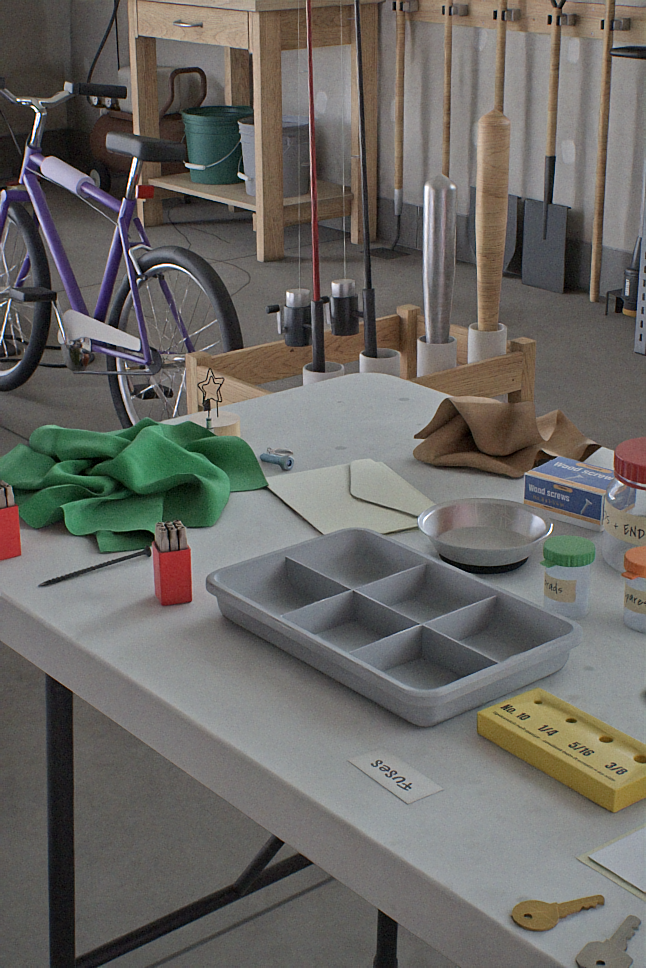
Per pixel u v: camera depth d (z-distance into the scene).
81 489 1.389
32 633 1.212
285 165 5.560
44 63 7.121
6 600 1.235
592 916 0.855
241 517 1.382
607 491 1.269
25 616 1.215
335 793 0.970
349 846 0.942
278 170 5.395
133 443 1.425
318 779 0.985
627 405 4.000
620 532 1.253
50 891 1.519
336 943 2.013
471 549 1.241
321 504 1.399
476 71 5.210
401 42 5.343
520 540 1.305
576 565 1.169
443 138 5.282
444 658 1.111
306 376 2.770
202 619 1.195
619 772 0.960
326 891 2.115
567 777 0.973
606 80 4.696
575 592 1.179
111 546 1.316
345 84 5.727
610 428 3.839
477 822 0.940
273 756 1.011
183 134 6.216
